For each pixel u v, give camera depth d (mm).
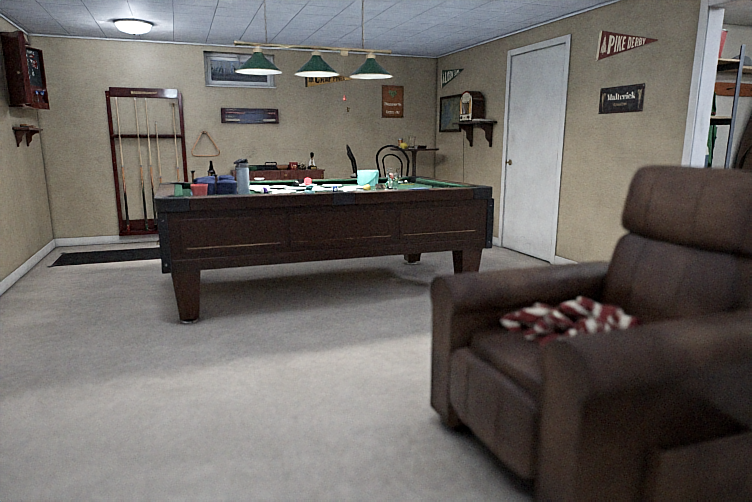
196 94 6073
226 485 1825
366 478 1862
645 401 1436
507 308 2093
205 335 3223
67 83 5631
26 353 2953
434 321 2161
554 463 1493
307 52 6391
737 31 5081
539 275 2145
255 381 2610
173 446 2057
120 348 3023
